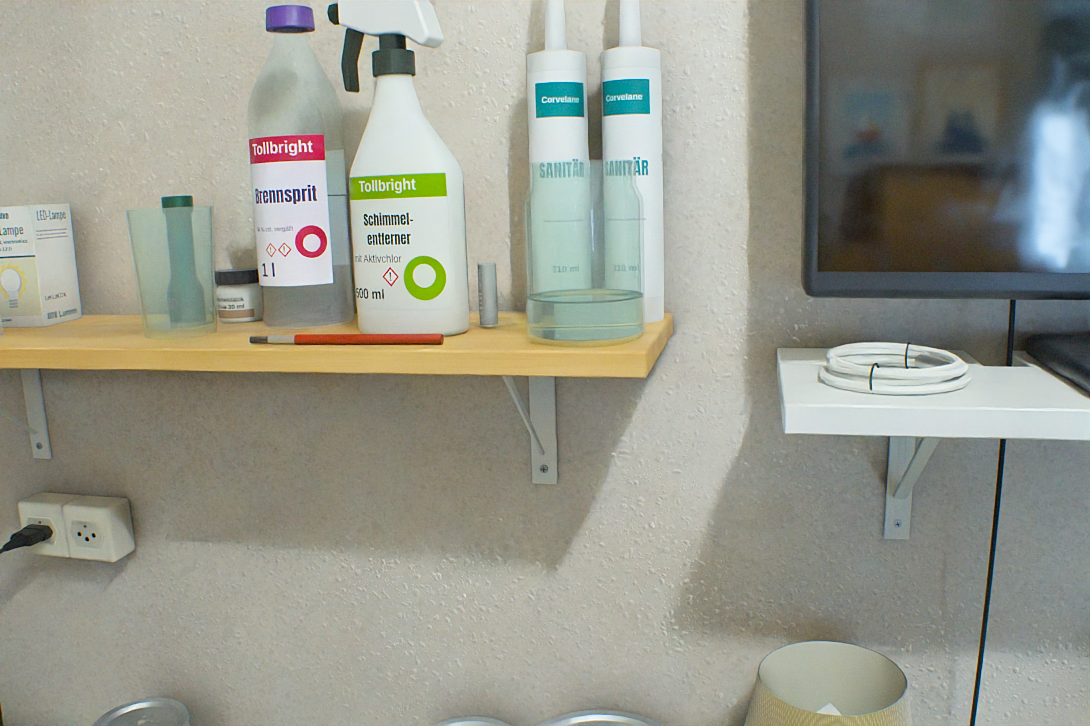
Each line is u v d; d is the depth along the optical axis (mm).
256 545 929
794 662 778
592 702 884
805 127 625
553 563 862
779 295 768
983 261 611
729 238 767
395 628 914
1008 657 788
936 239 615
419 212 662
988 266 611
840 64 605
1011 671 790
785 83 731
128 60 849
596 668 875
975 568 778
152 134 860
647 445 819
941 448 764
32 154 893
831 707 717
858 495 788
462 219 683
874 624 808
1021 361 693
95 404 937
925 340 749
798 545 808
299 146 715
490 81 782
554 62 695
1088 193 587
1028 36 576
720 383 793
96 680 1018
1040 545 762
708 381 795
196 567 951
